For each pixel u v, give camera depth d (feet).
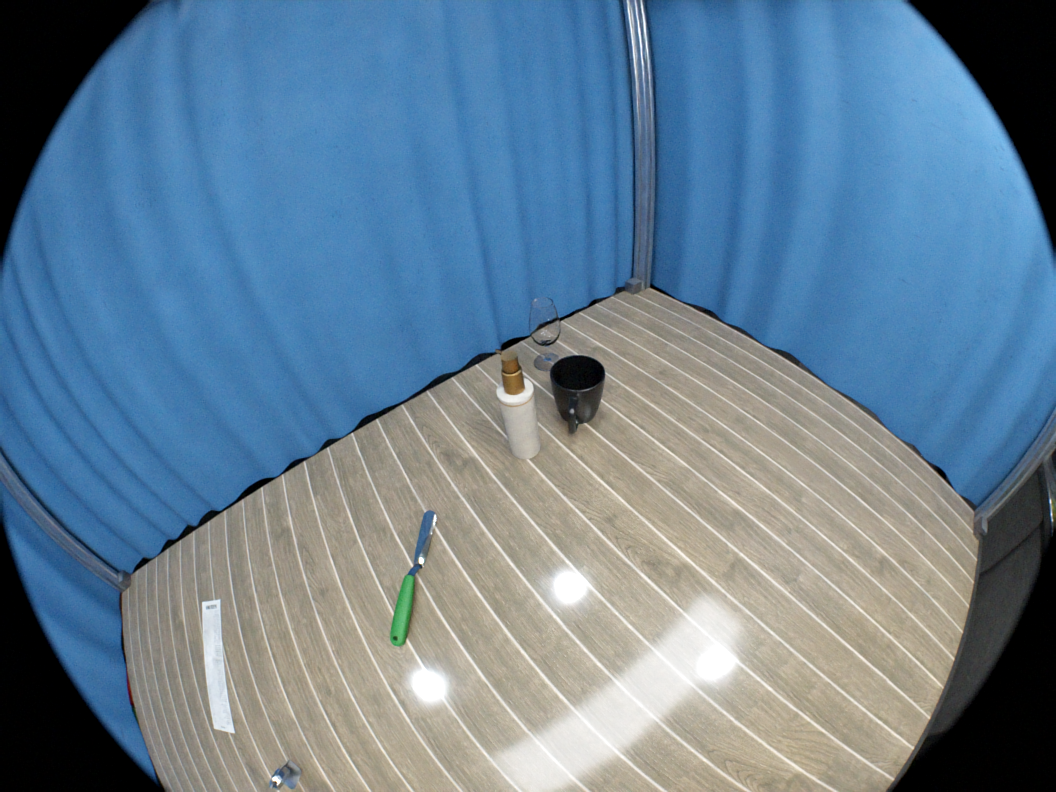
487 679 1.094
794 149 1.415
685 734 0.775
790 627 0.997
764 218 1.977
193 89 0.541
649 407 2.139
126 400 1.001
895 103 0.551
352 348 2.008
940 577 0.694
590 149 2.228
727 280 2.547
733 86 1.467
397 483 1.907
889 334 1.443
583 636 1.212
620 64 1.838
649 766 0.693
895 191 0.940
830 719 0.534
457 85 1.433
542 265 2.600
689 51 1.474
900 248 1.110
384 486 1.896
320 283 1.668
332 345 1.927
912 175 0.764
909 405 1.391
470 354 2.676
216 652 0.970
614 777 0.681
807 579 1.140
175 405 1.324
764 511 1.483
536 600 1.362
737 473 1.688
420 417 2.291
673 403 2.138
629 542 1.518
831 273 1.709
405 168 1.588
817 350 2.069
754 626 1.066
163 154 0.635
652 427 2.018
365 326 1.968
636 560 1.444
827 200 1.461
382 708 0.959
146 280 0.888
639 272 3.180
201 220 1.014
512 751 0.827
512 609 1.339
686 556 1.410
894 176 0.888
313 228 1.472
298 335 1.703
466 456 2.015
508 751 0.828
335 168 1.350
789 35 0.815
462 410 2.299
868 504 1.293
